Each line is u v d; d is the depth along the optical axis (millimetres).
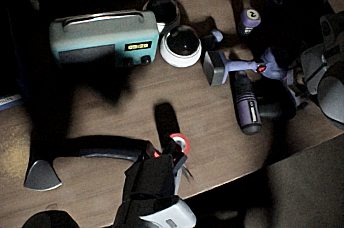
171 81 826
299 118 858
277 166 1745
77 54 674
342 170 1817
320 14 1055
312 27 937
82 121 738
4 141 680
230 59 818
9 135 688
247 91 796
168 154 563
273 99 866
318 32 925
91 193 677
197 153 762
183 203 445
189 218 451
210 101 825
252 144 799
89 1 863
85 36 654
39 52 787
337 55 499
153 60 841
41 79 759
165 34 840
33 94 739
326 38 533
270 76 840
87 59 705
